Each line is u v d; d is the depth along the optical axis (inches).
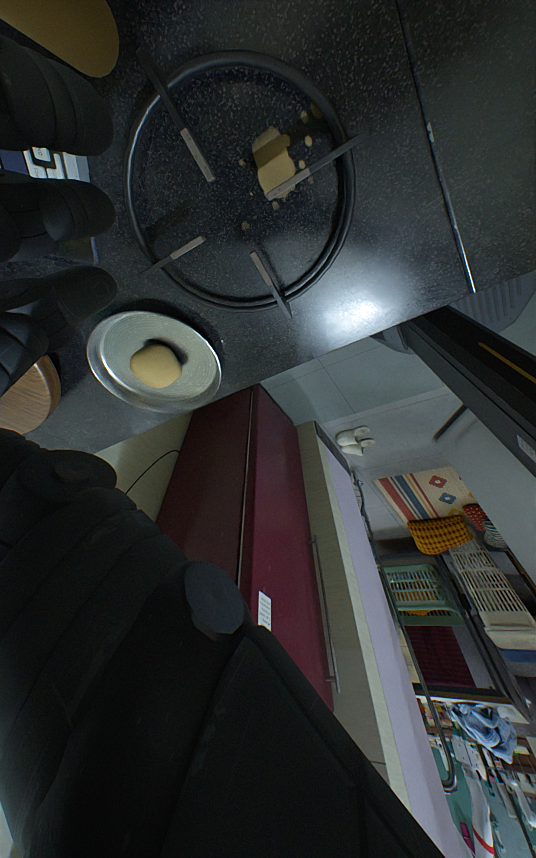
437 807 30.49
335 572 38.61
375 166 6.39
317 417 60.99
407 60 5.44
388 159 6.29
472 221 6.86
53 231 2.48
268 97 5.89
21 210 2.17
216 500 37.96
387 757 27.08
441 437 57.94
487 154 6.12
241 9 5.27
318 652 31.67
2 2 3.83
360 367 51.77
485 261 7.36
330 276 7.97
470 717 60.35
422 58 5.40
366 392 55.25
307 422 62.03
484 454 48.27
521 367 18.27
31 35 4.55
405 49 5.36
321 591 37.98
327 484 48.77
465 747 62.08
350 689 30.67
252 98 5.92
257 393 52.29
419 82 5.59
